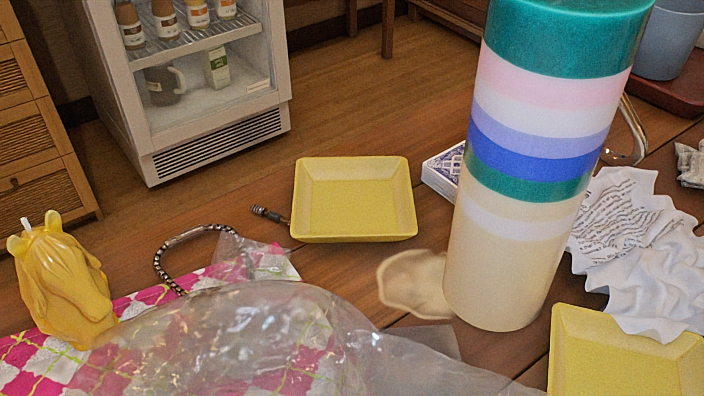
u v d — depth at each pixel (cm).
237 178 156.7
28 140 119.6
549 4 20.0
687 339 30.5
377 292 35.3
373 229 38.8
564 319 32.1
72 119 174.3
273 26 141.7
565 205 26.1
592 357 31.1
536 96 22.1
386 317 33.8
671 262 35.9
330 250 38.0
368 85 194.0
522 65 21.7
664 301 33.1
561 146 23.4
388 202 40.8
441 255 37.6
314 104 185.1
